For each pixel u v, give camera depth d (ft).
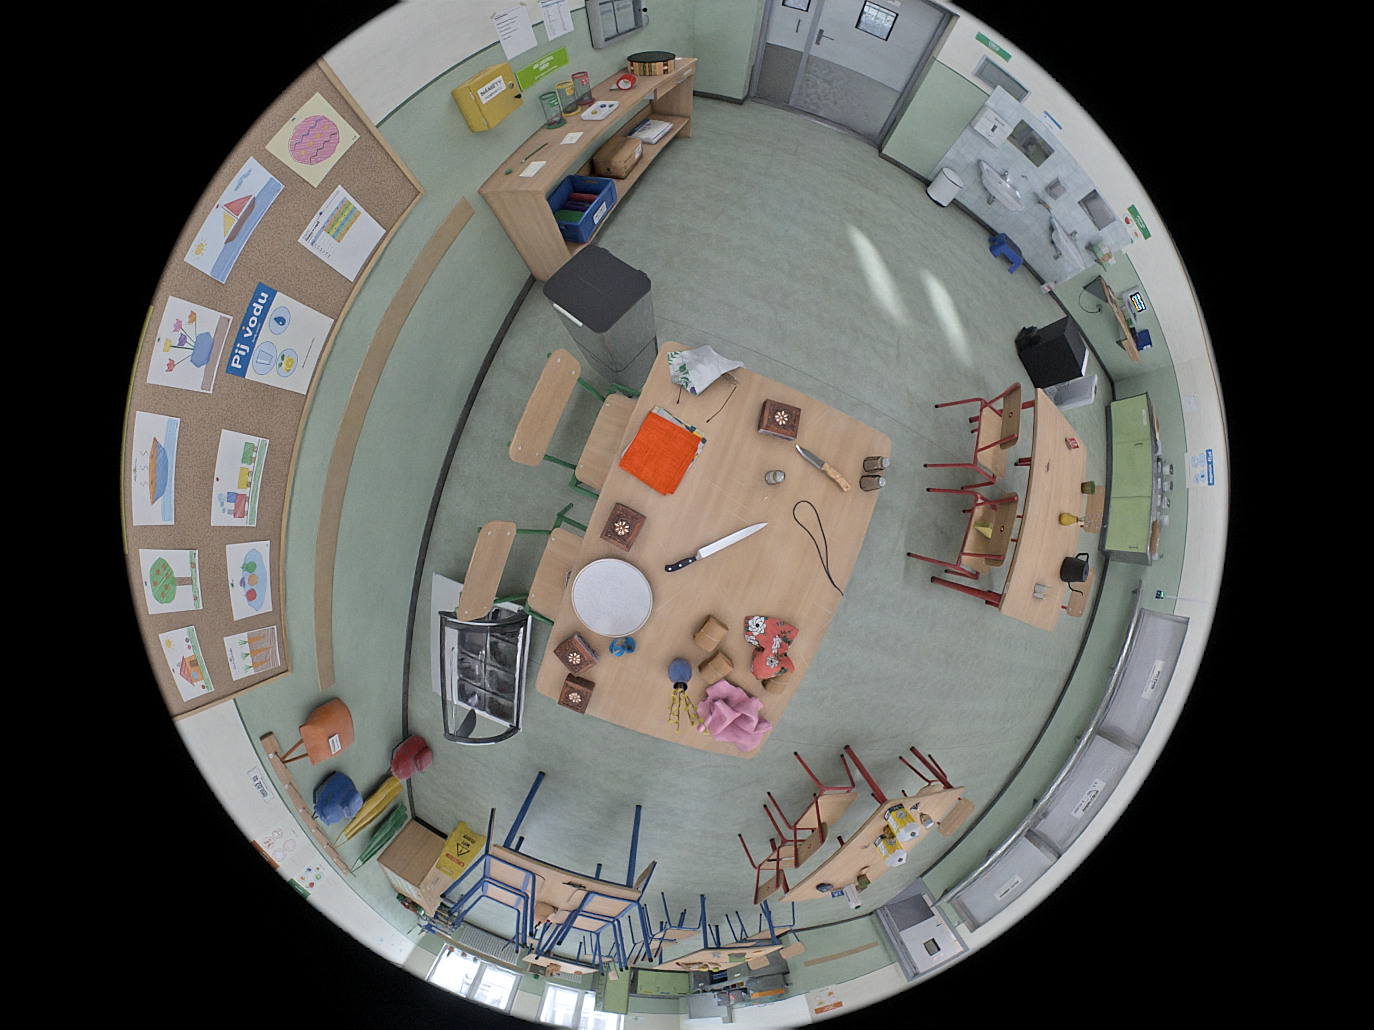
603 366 4.516
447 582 4.770
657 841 5.203
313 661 2.583
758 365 5.577
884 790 5.236
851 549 3.153
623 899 2.688
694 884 5.102
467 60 1.073
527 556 5.459
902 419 5.552
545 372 2.931
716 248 5.666
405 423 4.013
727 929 4.892
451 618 3.749
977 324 5.652
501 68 1.416
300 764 1.597
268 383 1.516
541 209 3.435
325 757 2.102
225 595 1.097
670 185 5.737
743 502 3.169
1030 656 5.339
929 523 5.484
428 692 5.338
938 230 5.758
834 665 5.391
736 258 5.658
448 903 3.896
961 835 4.994
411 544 4.951
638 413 3.197
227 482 1.186
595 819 5.232
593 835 5.203
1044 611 3.331
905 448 5.533
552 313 5.612
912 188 5.819
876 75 3.231
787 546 3.154
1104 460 5.555
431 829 4.949
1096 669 3.963
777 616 3.130
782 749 5.322
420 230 2.625
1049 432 3.442
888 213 5.752
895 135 4.736
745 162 5.781
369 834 2.615
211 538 0.958
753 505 3.168
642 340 4.064
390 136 1.259
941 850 4.975
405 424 4.020
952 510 5.492
